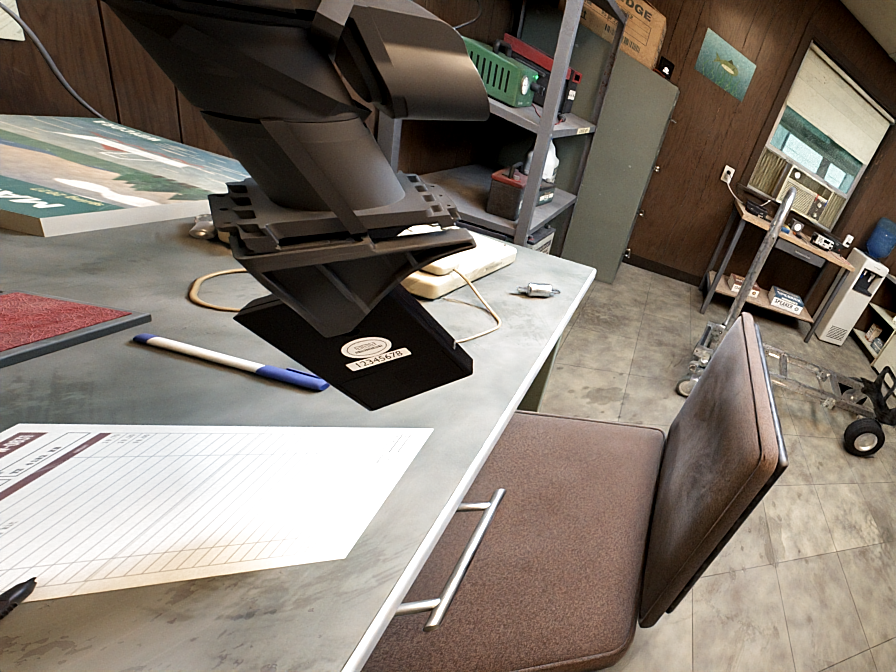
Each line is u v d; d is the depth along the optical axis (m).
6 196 0.332
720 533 0.441
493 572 0.479
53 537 0.215
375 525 0.290
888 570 1.366
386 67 0.202
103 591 0.209
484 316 0.536
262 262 0.191
